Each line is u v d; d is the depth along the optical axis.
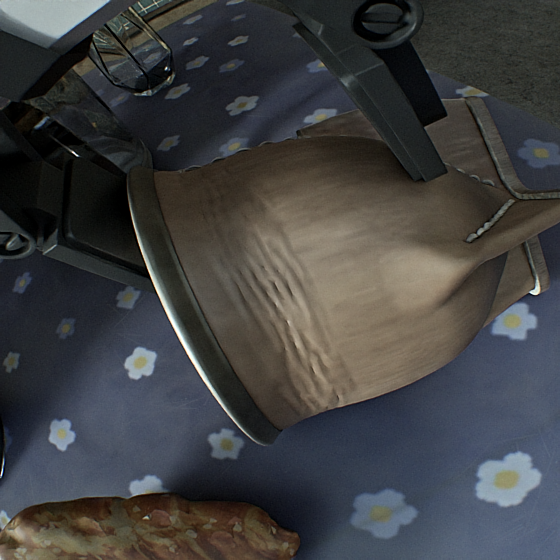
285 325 0.082
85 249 0.083
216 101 0.270
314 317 0.082
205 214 0.088
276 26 0.313
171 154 0.252
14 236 0.077
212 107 0.268
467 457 0.119
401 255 0.084
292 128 0.230
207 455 0.145
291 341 0.083
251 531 0.097
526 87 1.190
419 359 0.093
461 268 0.082
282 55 0.281
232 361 0.080
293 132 0.228
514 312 0.141
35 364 0.196
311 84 0.249
